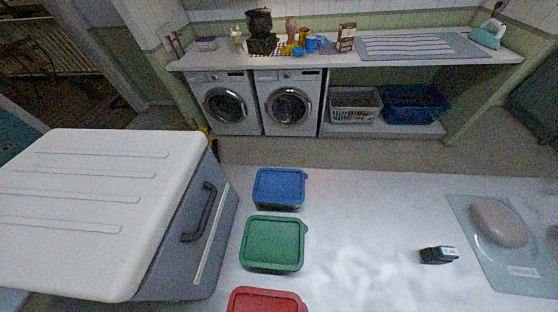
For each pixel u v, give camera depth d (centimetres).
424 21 165.0
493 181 66.4
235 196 64.3
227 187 56.3
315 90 161.6
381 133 192.4
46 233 28.8
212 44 163.0
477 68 154.3
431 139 194.7
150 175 34.5
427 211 61.2
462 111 167.7
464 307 45.4
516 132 193.3
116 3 117.9
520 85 198.2
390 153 186.9
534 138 186.5
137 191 32.7
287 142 207.1
